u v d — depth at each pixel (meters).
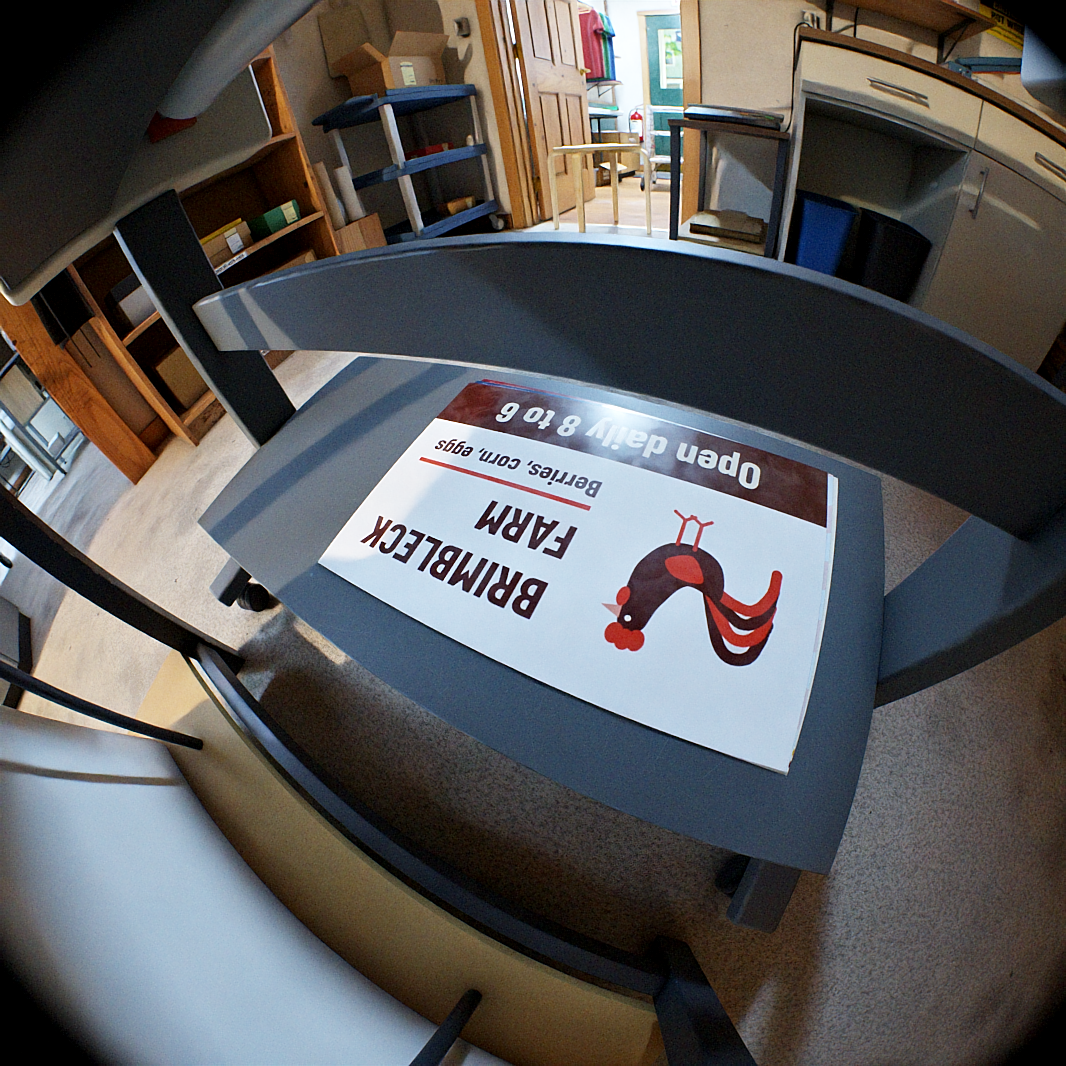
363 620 0.326
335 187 1.258
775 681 0.257
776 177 0.730
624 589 0.316
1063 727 0.266
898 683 0.224
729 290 0.130
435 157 1.181
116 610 0.313
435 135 1.402
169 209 0.225
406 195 1.212
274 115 0.647
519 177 1.523
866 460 0.153
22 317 0.347
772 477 0.362
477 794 0.418
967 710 0.356
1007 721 0.321
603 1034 0.167
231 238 0.824
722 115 0.676
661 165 3.273
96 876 0.103
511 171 1.492
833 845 0.183
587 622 0.304
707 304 0.139
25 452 1.154
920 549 0.515
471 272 0.175
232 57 0.088
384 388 0.534
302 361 1.146
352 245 1.214
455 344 0.224
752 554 0.318
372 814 0.339
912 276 0.813
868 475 0.353
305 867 0.268
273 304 0.259
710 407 0.181
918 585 0.227
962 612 0.164
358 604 0.336
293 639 0.559
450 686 0.287
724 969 0.256
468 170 1.559
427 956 0.221
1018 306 0.523
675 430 0.411
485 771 0.434
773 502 0.346
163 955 0.092
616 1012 0.181
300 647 0.550
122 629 0.604
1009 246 0.426
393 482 0.414
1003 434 0.097
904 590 0.247
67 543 0.249
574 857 0.366
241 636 0.570
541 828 0.390
